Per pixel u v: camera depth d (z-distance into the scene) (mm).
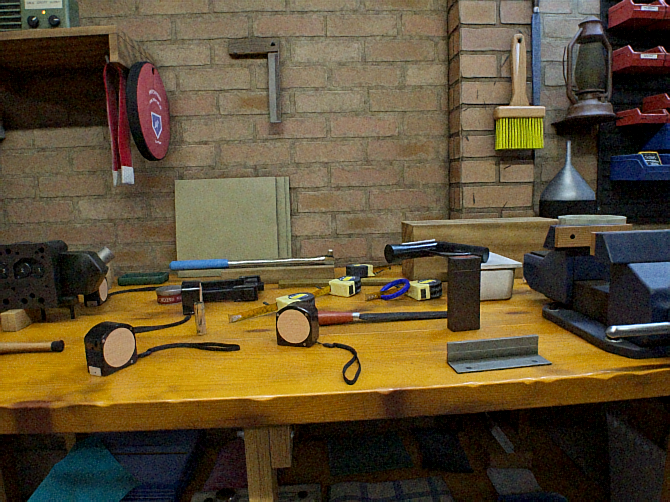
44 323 866
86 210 1344
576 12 1353
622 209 1436
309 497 1014
